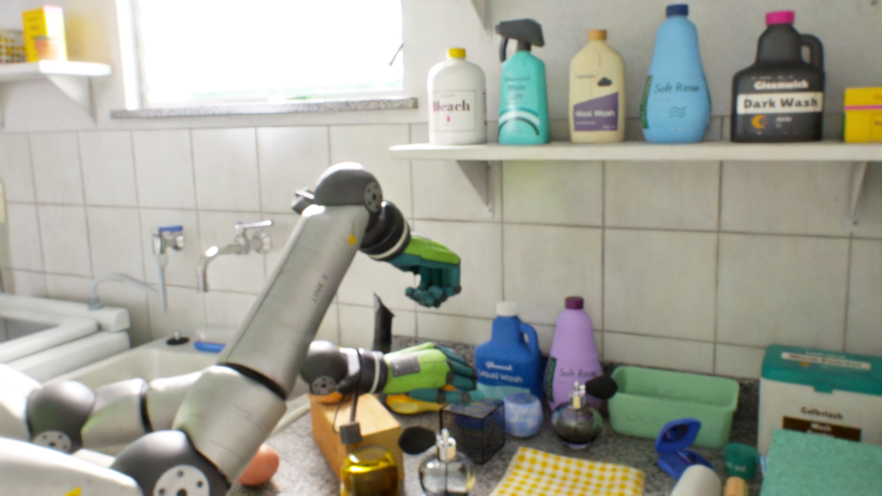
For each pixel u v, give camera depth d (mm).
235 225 1571
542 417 1179
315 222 684
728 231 1210
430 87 1251
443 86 1224
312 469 1090
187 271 1766
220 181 1676
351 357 979
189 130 1693
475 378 1029
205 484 529
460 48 1243
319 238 673
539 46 1166
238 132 1630
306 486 1040
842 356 1093
